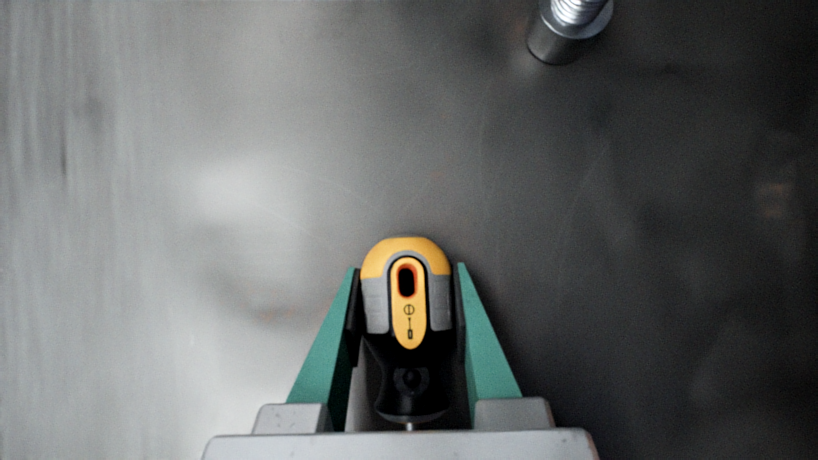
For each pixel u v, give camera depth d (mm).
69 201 181
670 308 181
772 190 188
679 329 181
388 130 187
